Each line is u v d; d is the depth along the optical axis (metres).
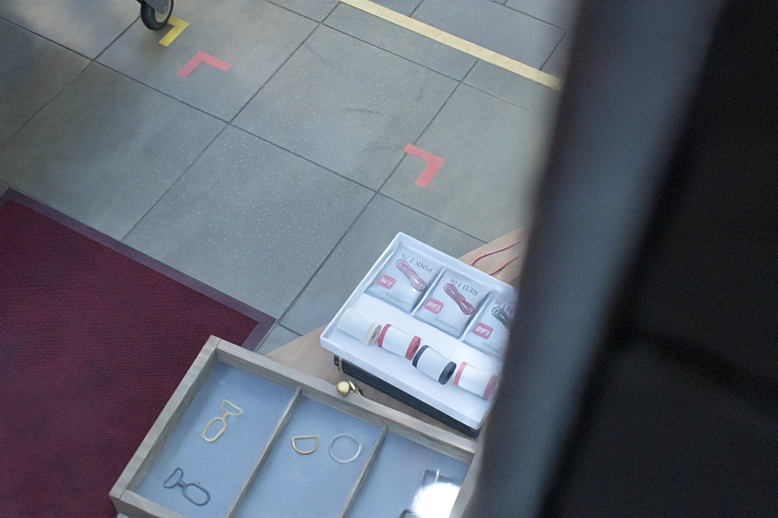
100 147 2.005
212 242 1.880
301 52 2.166
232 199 1.938
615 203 0.119
